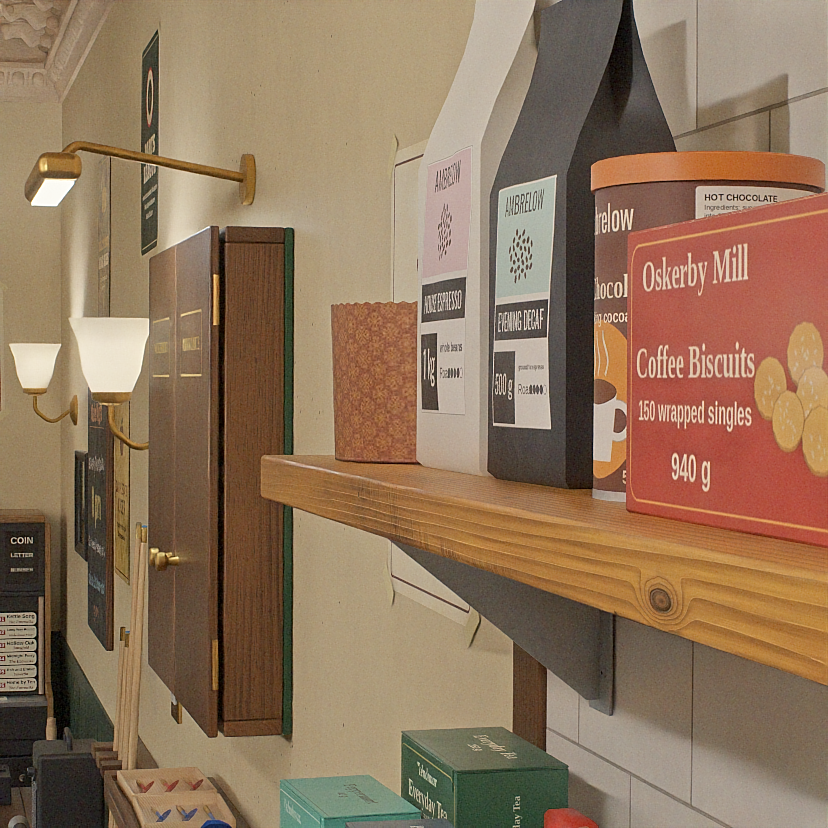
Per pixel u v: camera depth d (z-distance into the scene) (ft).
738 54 3.493
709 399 2.205
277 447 7.616
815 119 3.191
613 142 3.016
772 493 2.041
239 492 7.580
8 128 20.024
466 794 3.974
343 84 6.751
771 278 2.044
